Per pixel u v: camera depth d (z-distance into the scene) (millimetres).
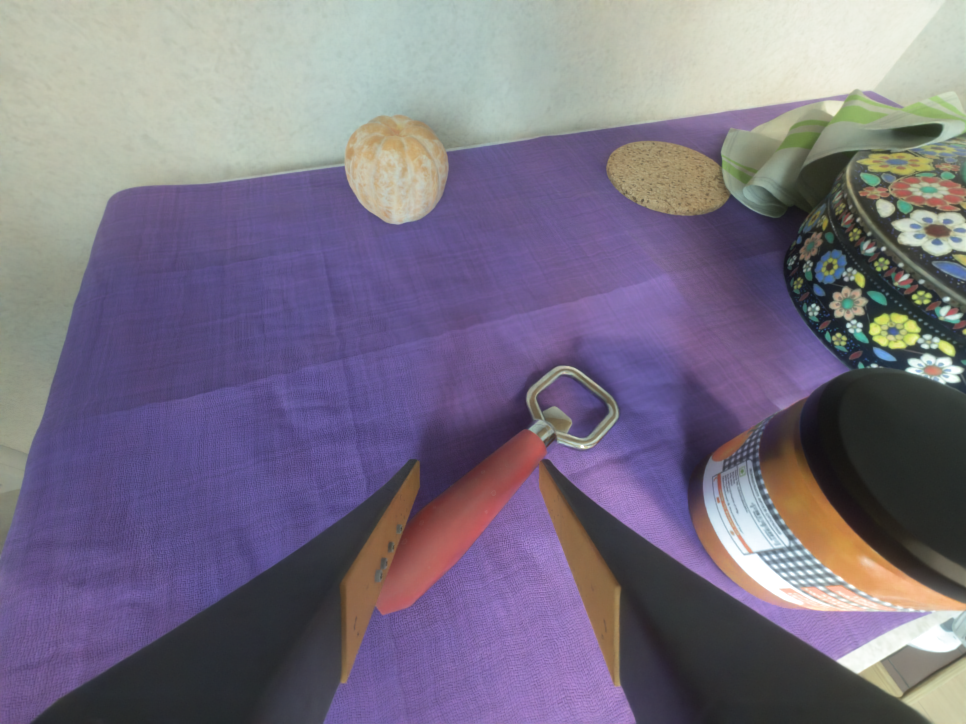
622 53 341
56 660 129
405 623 142
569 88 350
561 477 137
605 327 225
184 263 238
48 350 389
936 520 93
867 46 423
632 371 209
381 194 233
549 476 140
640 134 357
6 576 144
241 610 63
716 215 292
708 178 308
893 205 191
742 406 199
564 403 196
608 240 269
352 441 180
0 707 122
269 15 247
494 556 155
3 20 213
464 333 217
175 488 165
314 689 61
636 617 65
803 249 236
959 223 176
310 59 272
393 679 133
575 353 214
